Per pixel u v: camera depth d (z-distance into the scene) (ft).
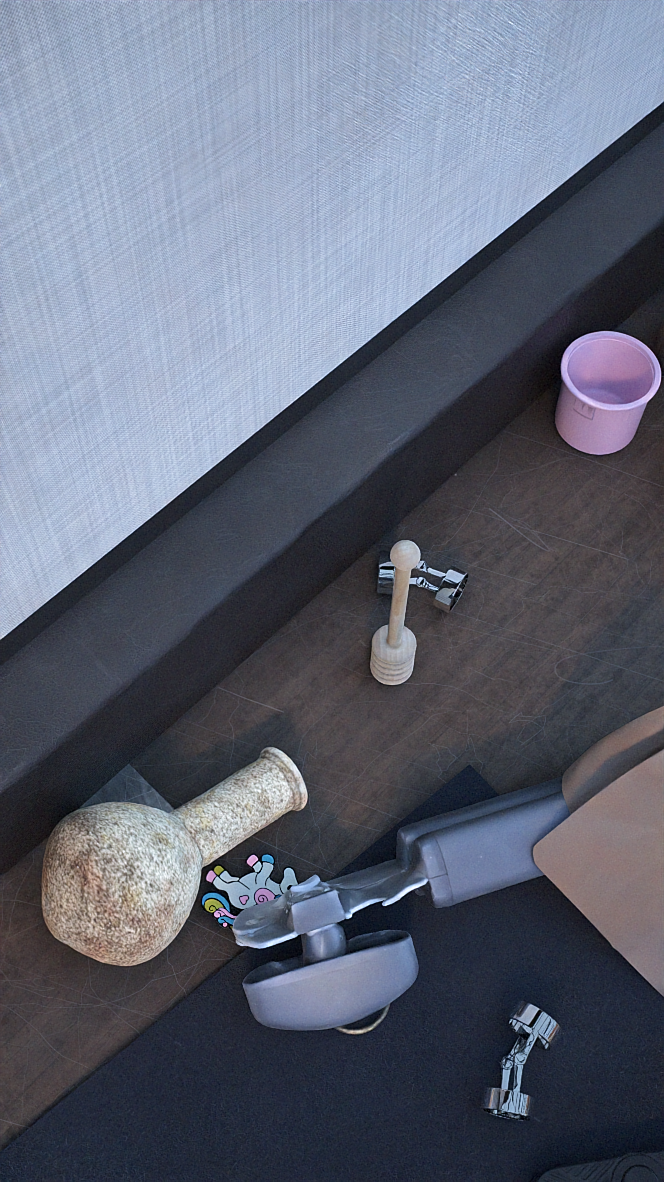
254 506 1.916
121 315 1.494
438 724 2.016
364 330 1.967
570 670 2.063
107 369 1.540
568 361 2.188
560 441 2.279
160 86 1.305
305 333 1.838
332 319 1.871
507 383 2.142
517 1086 1.681
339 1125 1.722
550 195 2.156
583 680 2.054
